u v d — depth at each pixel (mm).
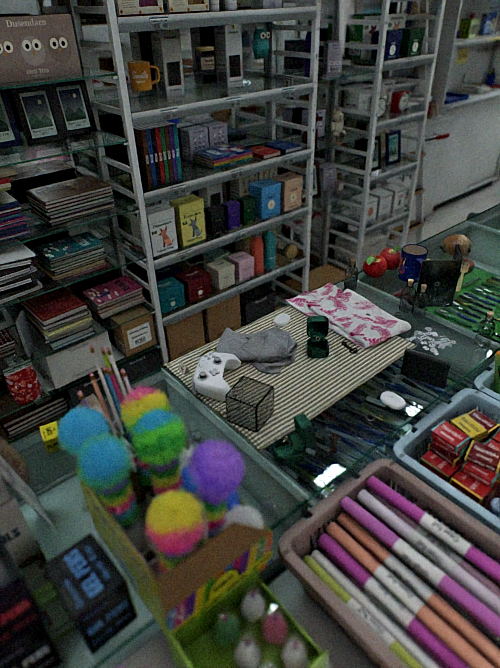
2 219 1629
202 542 780
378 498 1001
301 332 1400
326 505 957
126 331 2107
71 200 1760
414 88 4027
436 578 836
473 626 798
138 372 2249
